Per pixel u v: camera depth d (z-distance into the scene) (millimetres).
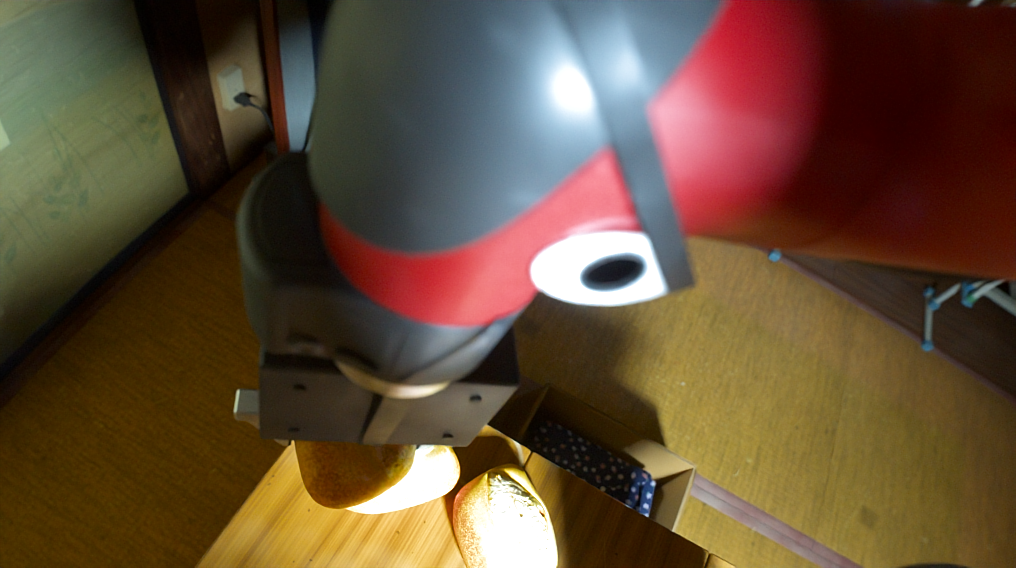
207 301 1341
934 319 1821
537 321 1498
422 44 108
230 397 1242
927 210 149
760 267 1758
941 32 140
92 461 1117
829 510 1395
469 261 152
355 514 508
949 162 141
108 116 1078
